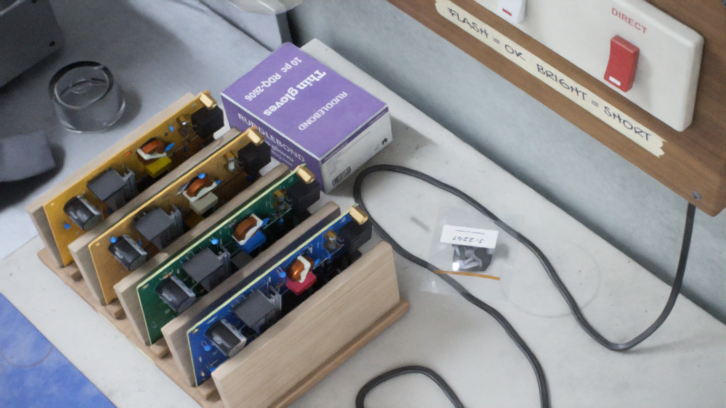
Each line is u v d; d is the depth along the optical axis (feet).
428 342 3.639
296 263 3.341
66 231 3.640
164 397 3.611
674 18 2.691
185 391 3.596
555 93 3.213
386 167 3.942
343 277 3.404
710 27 2.634
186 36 4.554
